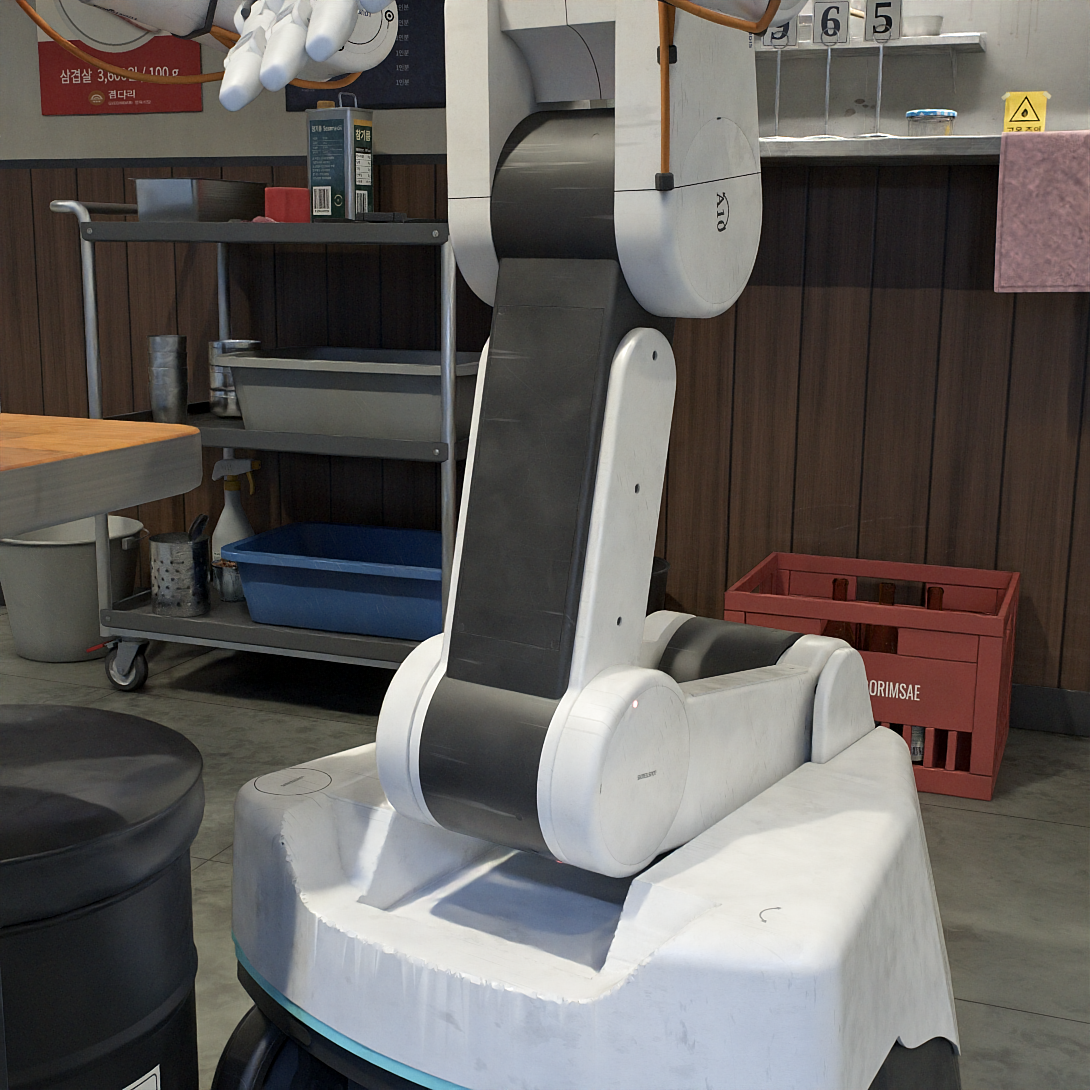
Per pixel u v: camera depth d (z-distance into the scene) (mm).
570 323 1086
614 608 1098
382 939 1097
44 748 1140
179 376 2698
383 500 3011
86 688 2797
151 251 3106
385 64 2835
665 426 1129
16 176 3197
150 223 2530
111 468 789
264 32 490
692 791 1165
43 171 3170
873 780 1278
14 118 3172
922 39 5151
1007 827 2170
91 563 2918
